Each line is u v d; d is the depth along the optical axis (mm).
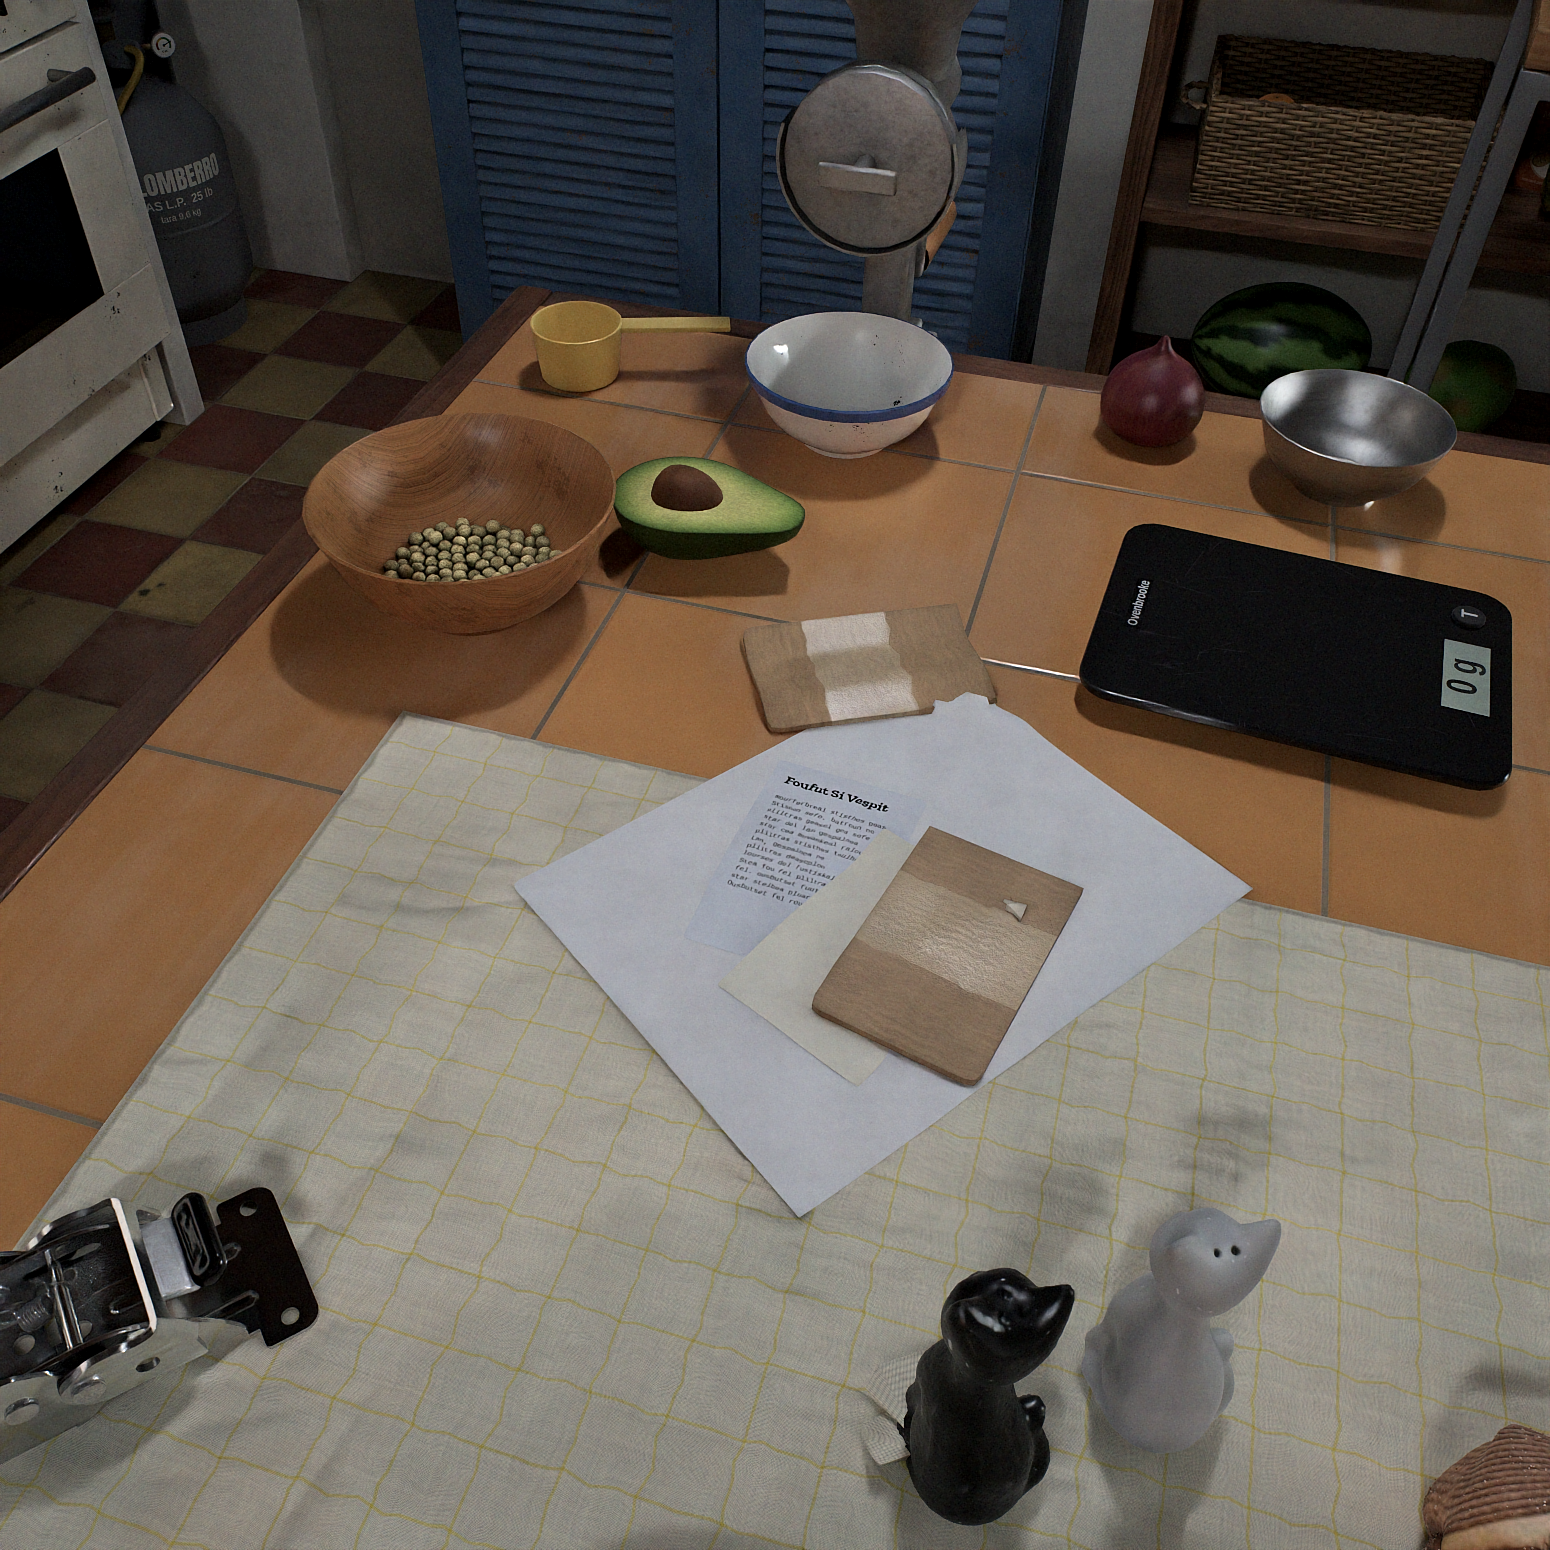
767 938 650
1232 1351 483
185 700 763
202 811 705
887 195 839
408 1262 537
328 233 2989
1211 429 981
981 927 651
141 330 2380
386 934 650
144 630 2200
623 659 794
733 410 989
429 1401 500
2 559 2324
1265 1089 598
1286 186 2136
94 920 654
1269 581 826
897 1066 603
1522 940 660
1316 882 683
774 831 699
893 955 639
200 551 2349
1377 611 807
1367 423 947
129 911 658
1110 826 707
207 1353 511
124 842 689
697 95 2200
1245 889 678
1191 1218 443
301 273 3075
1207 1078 602
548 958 642
